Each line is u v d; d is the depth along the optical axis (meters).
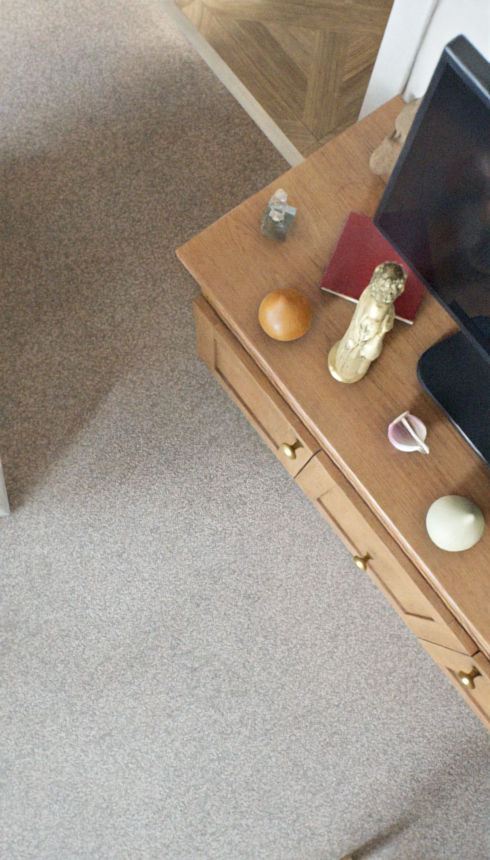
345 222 1.077
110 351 1.666
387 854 1.506
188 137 1.756
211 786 1.521
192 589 1.585
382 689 1.560
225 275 1.071
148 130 1.756
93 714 1.539
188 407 1.650
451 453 1.035
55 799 1.510
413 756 1.539
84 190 1.728
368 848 1.508
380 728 1.547
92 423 1.638
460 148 0.744
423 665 1.570
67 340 1.668
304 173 1.099
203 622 1.574
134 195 1.729
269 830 1.510
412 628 1.480
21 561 1.587
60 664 1.554
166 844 1.501
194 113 1.766
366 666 1.567
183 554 1.597
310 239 1.082
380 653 1.572
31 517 1.602
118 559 1.592
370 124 1.115
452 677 1.447
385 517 1.020
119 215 1.720
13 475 1.616
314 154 1.105
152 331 1.676
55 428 1.635
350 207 1.092
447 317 1.067
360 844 1.509
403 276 0.814
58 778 1.517
